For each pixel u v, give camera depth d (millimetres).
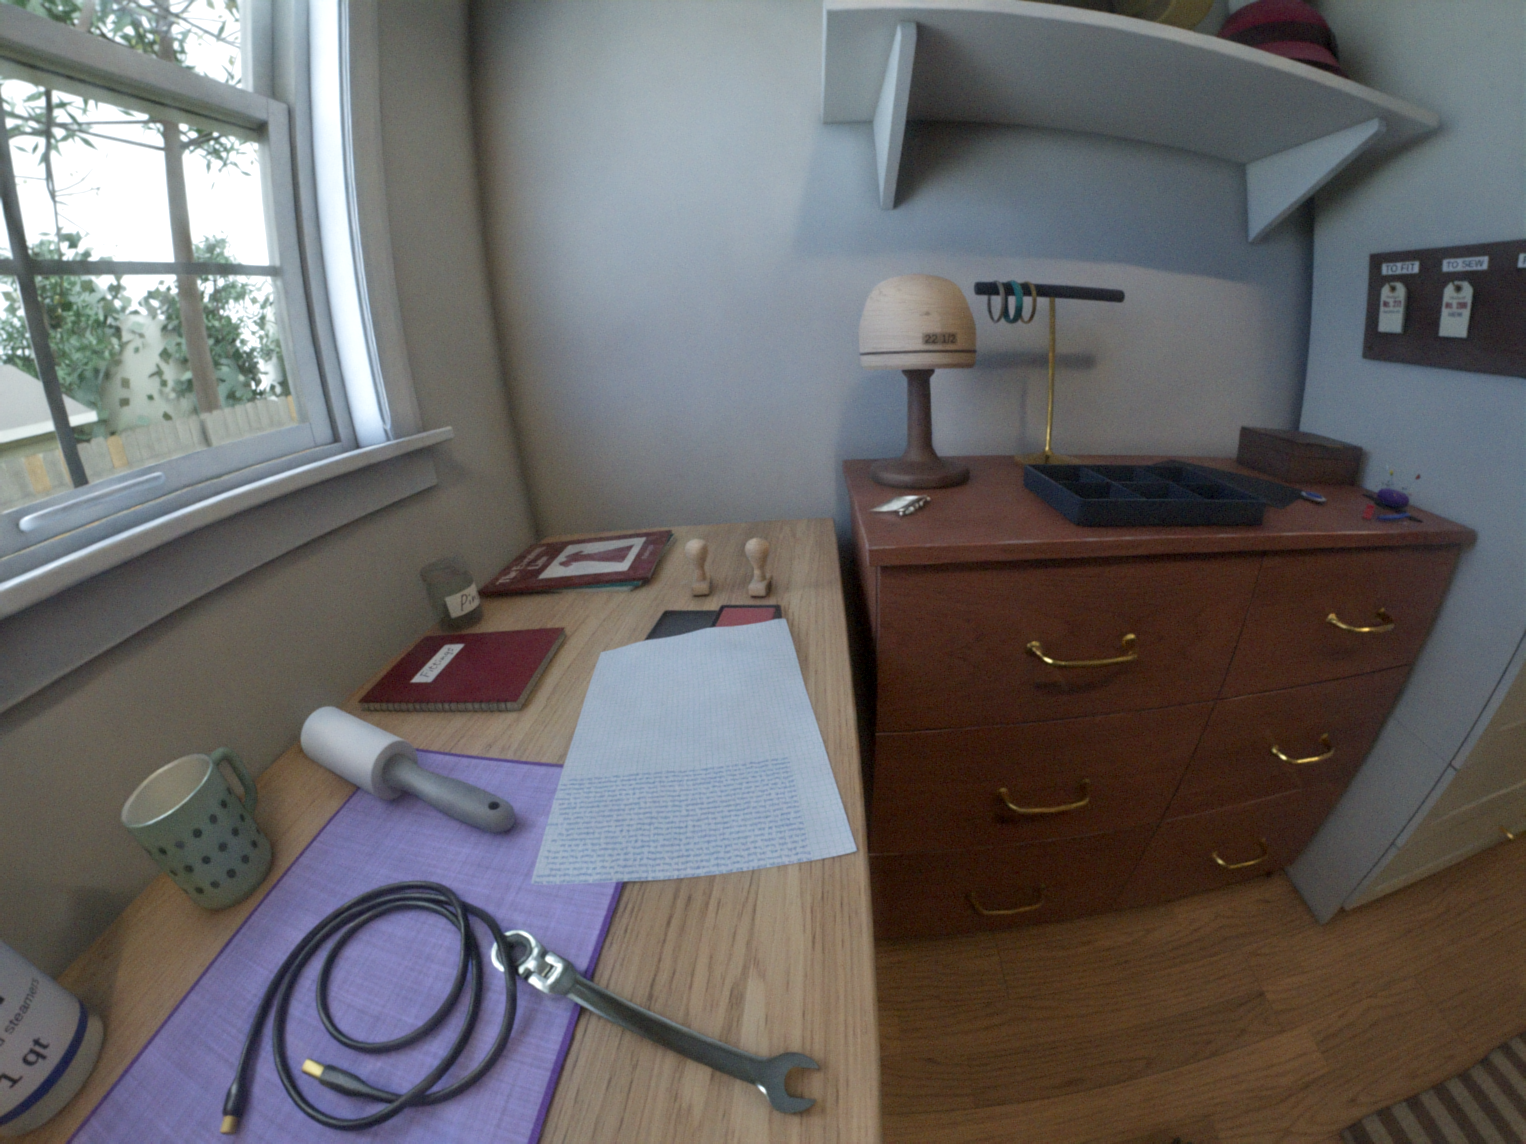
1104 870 706
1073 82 483
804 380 890
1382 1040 373
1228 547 453
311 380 544
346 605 554
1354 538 422
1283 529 446
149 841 183
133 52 186
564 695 477
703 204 771
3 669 158
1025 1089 554
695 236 796
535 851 302
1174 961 678
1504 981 321
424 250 655
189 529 309
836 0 377
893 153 618
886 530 538
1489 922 414
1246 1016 528
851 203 750
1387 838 509
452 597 603
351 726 338
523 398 943
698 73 664
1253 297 700
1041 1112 512
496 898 265
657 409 934
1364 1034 397
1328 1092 355
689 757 387
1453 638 431
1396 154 365
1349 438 631
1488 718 359
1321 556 450
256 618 419
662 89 680
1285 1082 402
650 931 250
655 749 397
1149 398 823
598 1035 192
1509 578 337
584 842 309
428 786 320
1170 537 458
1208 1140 381
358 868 275
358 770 314
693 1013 205
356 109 438
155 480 315
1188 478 604
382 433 621
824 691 453
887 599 531
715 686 470
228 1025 151
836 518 993
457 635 588
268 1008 168
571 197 774
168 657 310
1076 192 688
